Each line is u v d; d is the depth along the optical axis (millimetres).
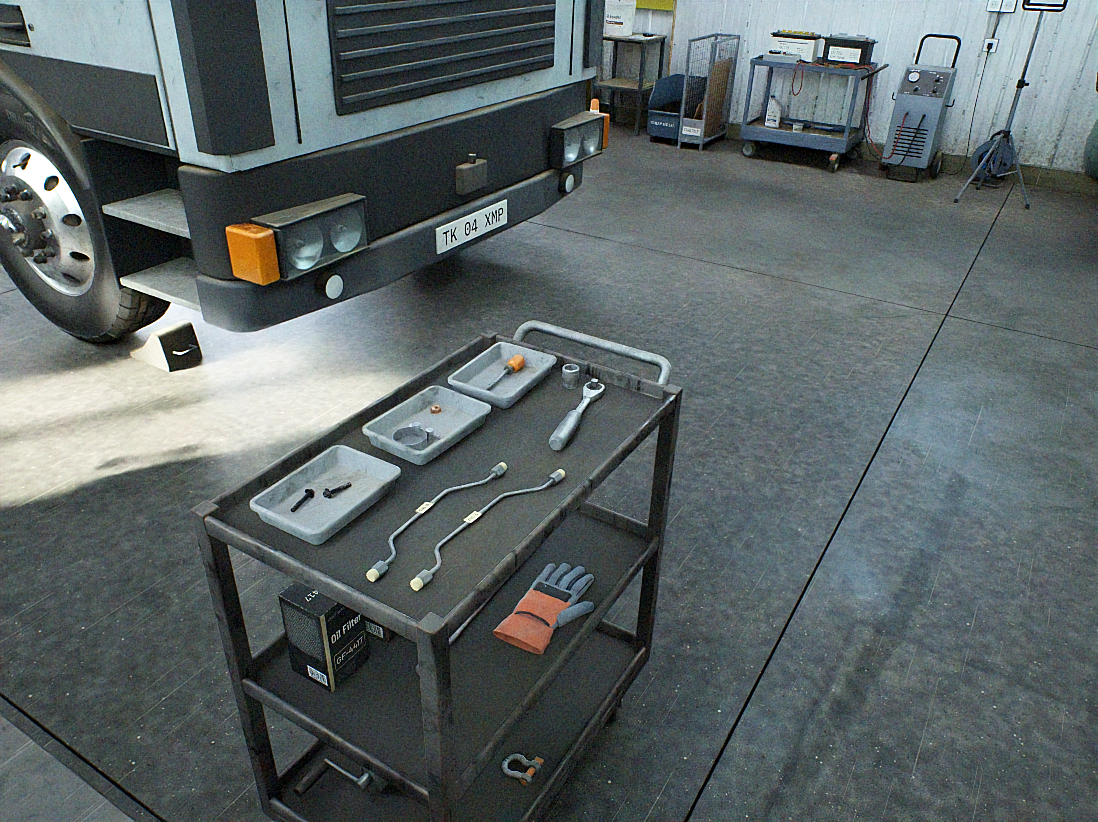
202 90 2480
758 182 6328
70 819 898
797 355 3829
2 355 3632
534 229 5257
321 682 1495
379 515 1356
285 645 1585
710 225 5414
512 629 1608
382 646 1591
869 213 5725
